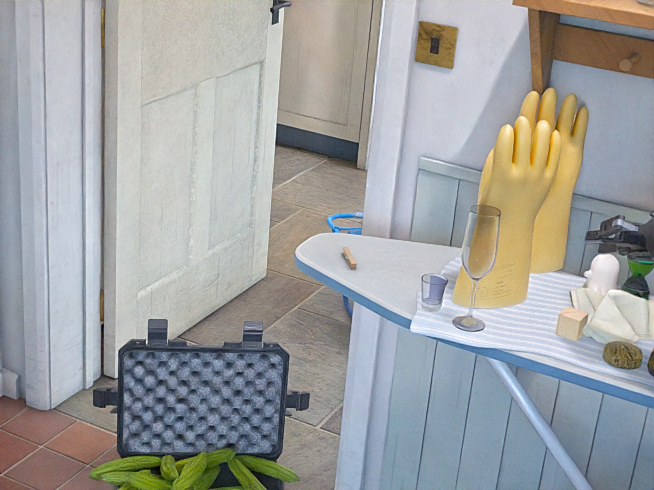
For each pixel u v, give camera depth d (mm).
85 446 3095
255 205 3934
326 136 5400
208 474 2745
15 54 2876
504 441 2571
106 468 2731
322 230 4601
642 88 2172
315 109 5319
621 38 2140
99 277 3289
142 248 3376
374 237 2323
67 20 2870
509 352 1932
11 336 3226
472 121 2356
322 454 3153
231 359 2745
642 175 2227
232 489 2715
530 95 2120
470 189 2403
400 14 2329
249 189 3877
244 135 3742
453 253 2282
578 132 2161
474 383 2555
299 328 3817
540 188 1996
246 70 3657
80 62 2959
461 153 2392
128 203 3232
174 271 3578
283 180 5085
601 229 1827
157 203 3377
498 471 2602
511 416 2538
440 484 2690
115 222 3206
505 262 2038
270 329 3794
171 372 2770
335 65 5194
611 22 1968
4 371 3275
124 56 3036
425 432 2661
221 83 3535
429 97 2384
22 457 3026
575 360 1911
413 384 2633
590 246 2319
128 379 2745
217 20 3404
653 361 1875
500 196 1968
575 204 2298
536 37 2113
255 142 3836
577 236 2325
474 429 2595
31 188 2971
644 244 1808
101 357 3535
